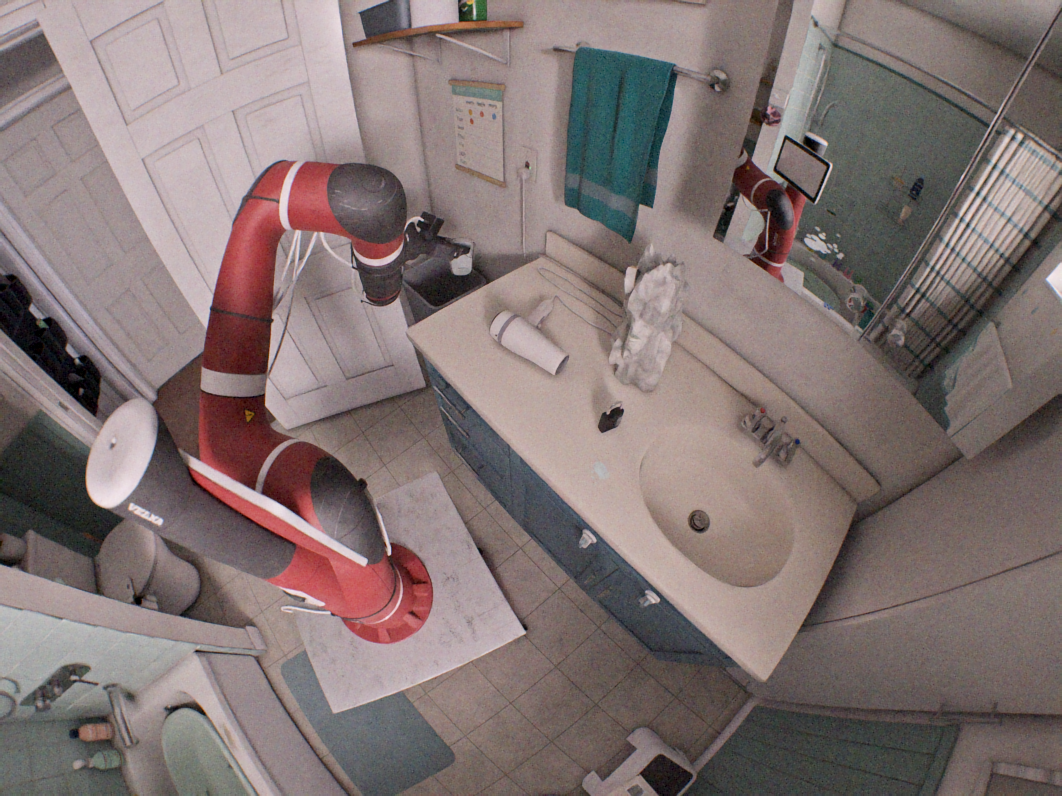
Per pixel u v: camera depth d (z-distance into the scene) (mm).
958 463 425
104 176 887
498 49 768
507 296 1088
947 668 279
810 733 621
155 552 946
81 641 374
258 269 399
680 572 665
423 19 556
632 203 758
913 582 380
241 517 246
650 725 1065
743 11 337
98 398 1216
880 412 592
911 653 353
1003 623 185
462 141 1157
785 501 752
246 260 379
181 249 838
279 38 515
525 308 1059
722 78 464
